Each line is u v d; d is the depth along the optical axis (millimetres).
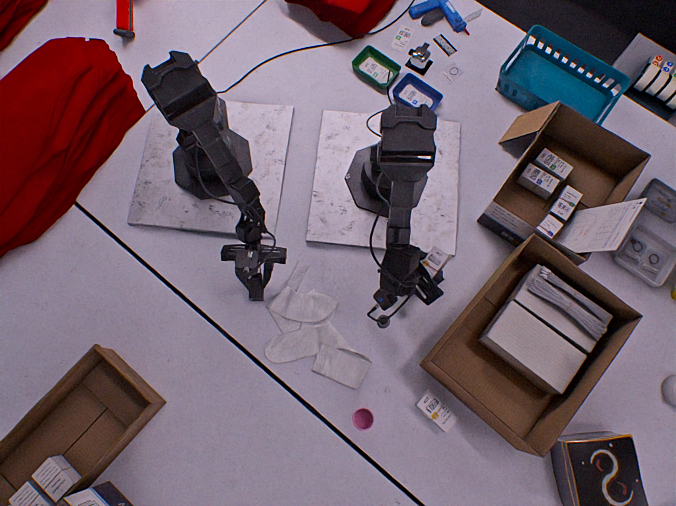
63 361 1161
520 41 1426
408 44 1420
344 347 1161
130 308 1198
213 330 1184
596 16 2265
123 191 1285
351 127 1324
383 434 1120
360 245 1231
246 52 1409
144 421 1091
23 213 1173
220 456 1104
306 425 1124
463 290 1216
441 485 1090
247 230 1080
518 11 2270
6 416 1126
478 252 1244
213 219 1247
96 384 1138
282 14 1447
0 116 1169
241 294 1209
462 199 1285
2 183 1154
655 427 1128
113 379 1142
